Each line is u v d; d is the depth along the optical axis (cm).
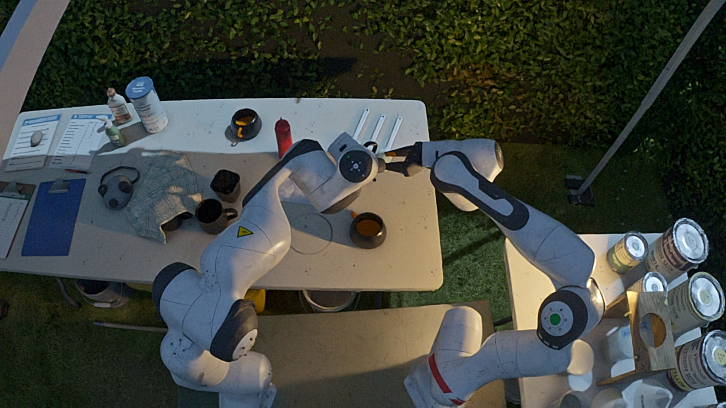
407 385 131.3
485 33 183.0
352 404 128.6
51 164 149.5
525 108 223.5
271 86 206.5
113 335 190.1
